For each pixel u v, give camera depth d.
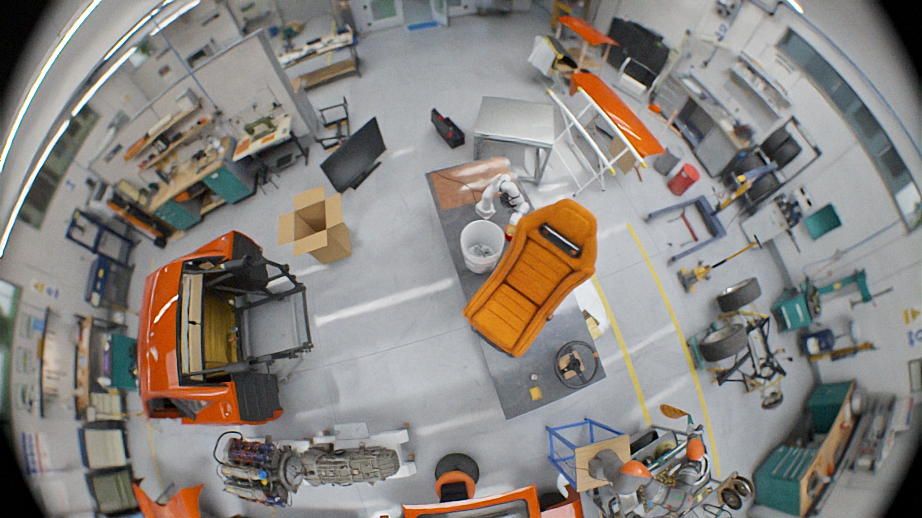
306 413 2.375
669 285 2.839
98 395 1.511
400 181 3.459
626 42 4.054
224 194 3.129
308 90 4.579
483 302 1.878
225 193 3.124
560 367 1.833
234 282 2.217
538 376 1.834
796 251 2.441
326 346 2.664
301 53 3.829
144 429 1.975
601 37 3.229
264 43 2.095
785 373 1.607
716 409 2.194
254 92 2.601
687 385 2.362
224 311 2.230
